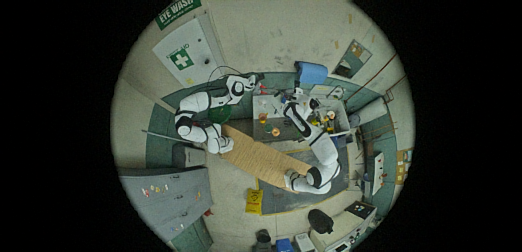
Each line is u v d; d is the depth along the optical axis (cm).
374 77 53.2
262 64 71.4
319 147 36.0
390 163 61.4
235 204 143.6
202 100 41.2
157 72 41.7
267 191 154.2
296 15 27.5
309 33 39.3
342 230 55.8
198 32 23.7
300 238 94.5
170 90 72.5
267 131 93.8
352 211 91.7
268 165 95.9
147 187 27.7
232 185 157.0
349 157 167.7
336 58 55.5
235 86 52.3
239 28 37.1
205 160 170.5
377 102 96.1
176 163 103.4
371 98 111.6
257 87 64.7
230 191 152.7
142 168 41.9
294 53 59.5
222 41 44.2
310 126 41.2
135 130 41.2
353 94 105.0
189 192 90.5
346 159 166.8
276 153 99.8
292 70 79.0
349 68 60.6
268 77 88.1
